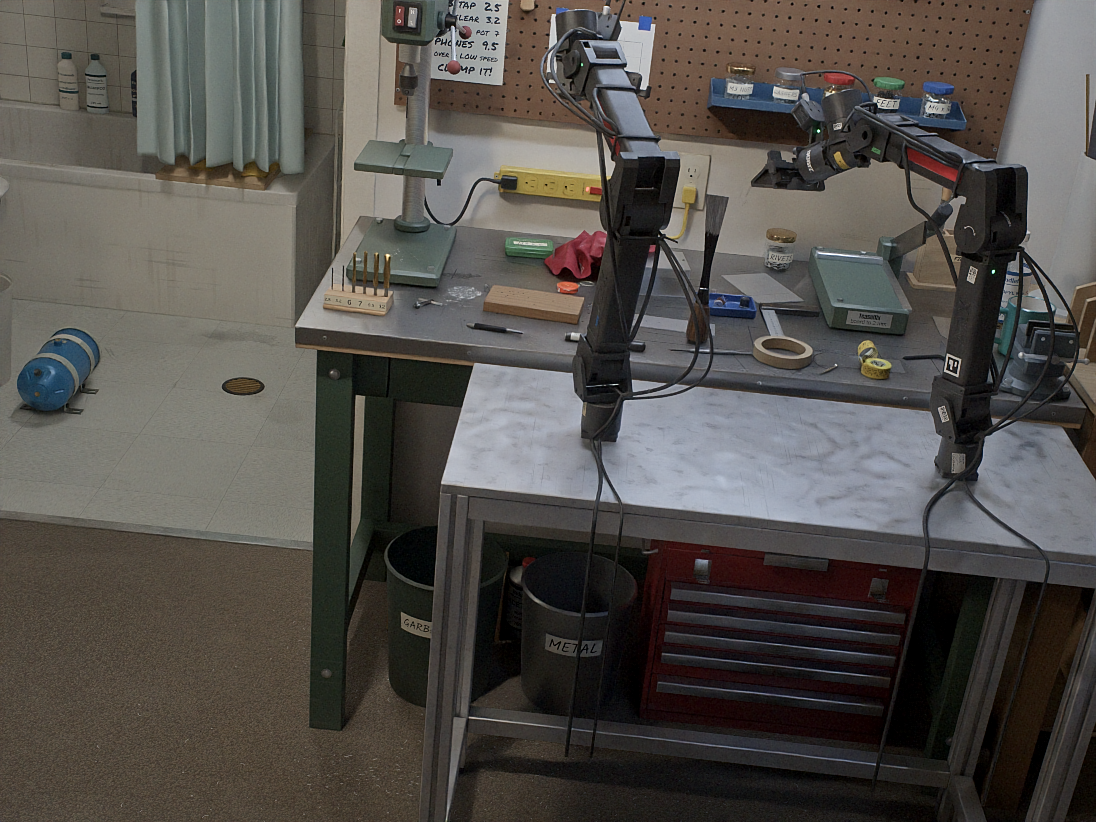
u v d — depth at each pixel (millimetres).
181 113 4304
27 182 4346
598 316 2013
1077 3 2638
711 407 2231
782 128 2744
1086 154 2628
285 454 3726
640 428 2138
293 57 4137
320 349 2340
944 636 3194
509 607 3042
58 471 3538
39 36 4894
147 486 3508
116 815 2465
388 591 2763
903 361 2420
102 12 4768
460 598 2005
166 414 3875
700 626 2736
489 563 2862
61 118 4940
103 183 4331
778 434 2162
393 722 2758
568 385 2259
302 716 2751
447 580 2000
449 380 2426
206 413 3903
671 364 2318
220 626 2998
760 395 2291
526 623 2792
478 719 2575
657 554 2789
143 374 4094
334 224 4819
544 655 2772
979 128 2723
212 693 2791
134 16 4845
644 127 1912
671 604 2714
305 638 2985
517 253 2731
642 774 2684
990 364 2053
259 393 4049
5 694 2736
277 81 4269
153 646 2914
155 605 3047
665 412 2198
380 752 2674
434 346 2324
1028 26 2661
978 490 2051
